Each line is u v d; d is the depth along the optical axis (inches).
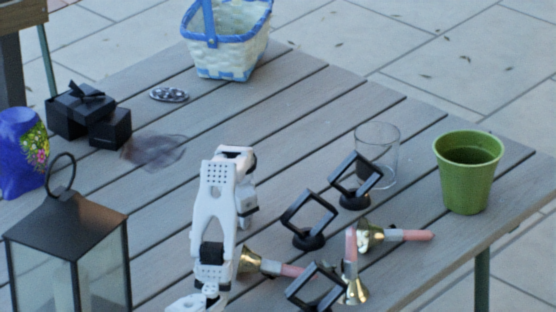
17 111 101.15
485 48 181.66
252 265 91.86
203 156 105.22
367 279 92.74
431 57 179.87
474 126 108.41
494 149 98.56
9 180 100.96
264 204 99.97
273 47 119.17
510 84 174.03
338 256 94.84
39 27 128.71
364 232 95.70
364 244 95.46
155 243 96.33
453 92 172.57
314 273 87.41
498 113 168.35
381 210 99.24
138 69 116.23
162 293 91.72
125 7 192.03
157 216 98.87
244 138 107.26
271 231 97.26
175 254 95.19
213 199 86.07
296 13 190.34
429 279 92.77
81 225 82.91
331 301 88.85
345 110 110.55
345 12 190.30
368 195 99.78
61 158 105.17
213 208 86.00
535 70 176.83
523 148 105.77
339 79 114.59
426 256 94.77
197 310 84.67
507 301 138.89
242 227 96.70
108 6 192.30
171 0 193.66
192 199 100.56
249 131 108.09
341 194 99.96
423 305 138.59
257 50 113.75
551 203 152.81
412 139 106.94
